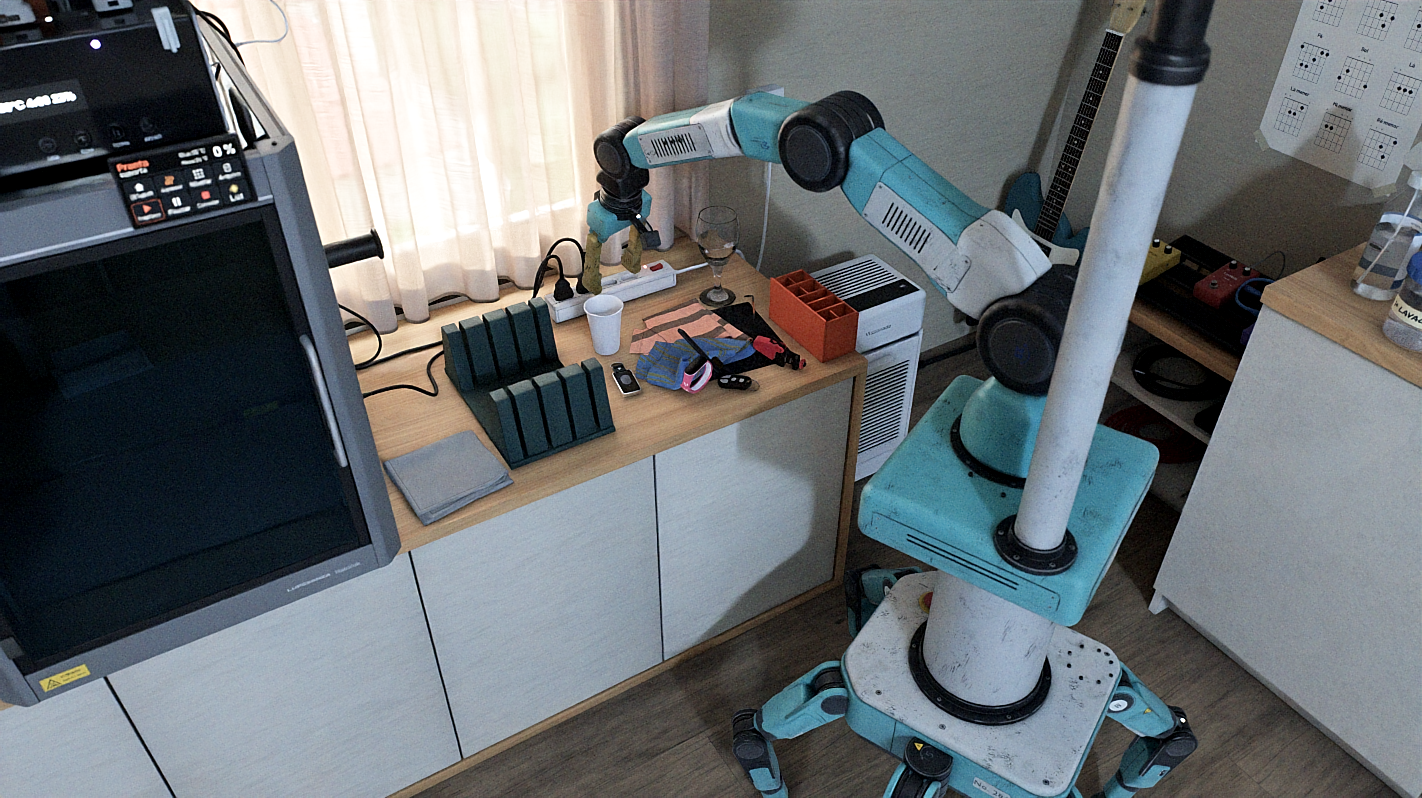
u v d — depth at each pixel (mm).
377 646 1582
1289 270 2252
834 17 2108
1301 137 2133
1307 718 1937
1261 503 1799
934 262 1183
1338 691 1787
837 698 1527
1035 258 1159
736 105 1296
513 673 1788
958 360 2844
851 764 1865
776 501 1928
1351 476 1636
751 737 1597
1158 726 1577
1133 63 806
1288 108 2137
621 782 1836
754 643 2079
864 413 2300
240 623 1421
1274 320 1664
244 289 1450
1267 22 2118
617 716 1943
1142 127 823
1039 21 2428
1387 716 1720
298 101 1603
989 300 1155
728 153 1346
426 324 1929
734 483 1833
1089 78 2361
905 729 1464
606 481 1656
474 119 1776
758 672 2023
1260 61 2157
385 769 1744
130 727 1416
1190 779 1843
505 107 1723
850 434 1933
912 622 1594
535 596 1713
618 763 1866
